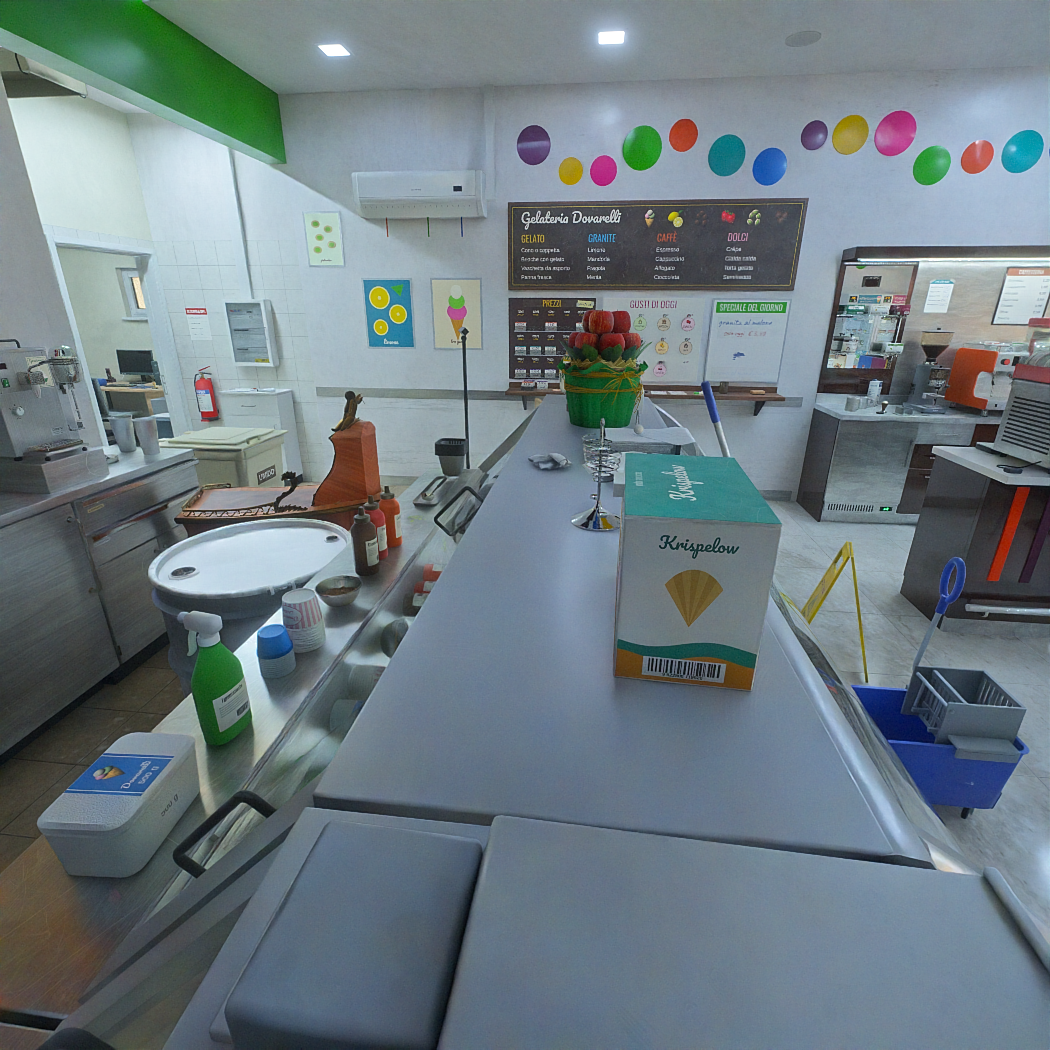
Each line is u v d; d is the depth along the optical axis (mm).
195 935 420
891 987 196
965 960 204
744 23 3303
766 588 500
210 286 5030
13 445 2148
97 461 2383
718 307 4589
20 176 2504
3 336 2463
